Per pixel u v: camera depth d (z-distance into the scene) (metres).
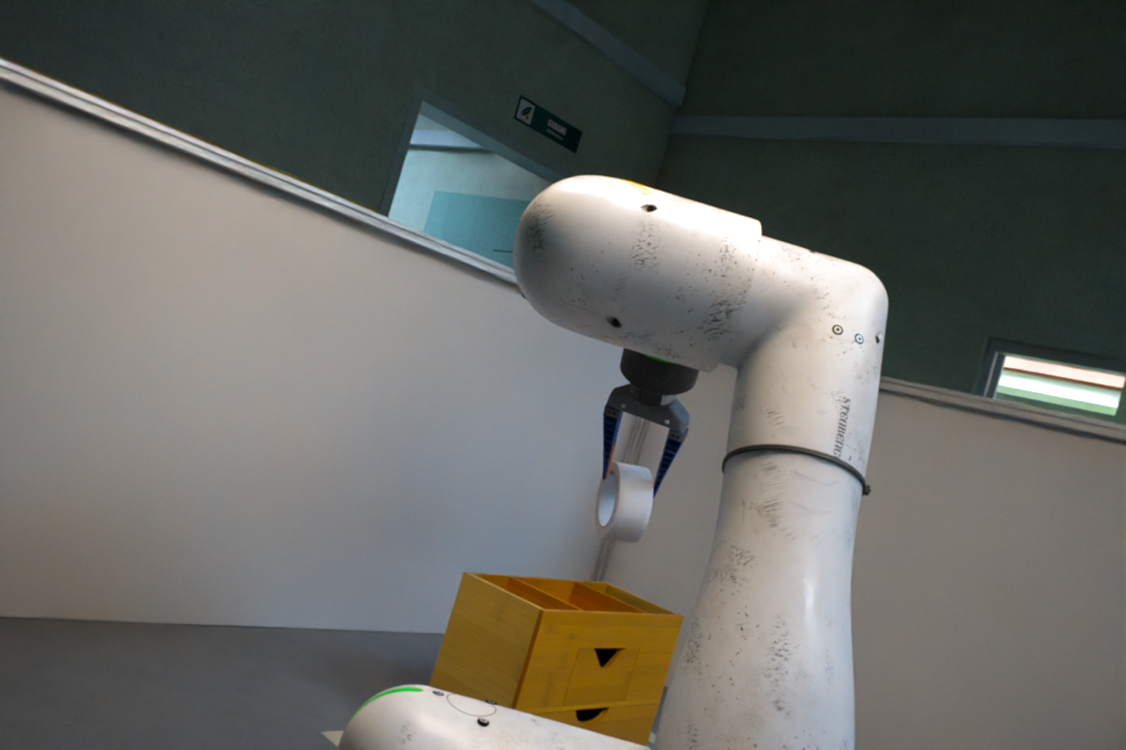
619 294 0.734
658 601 1.955
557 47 3.689
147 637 1.369
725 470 0.735
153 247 1.334
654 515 2.005
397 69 3.243
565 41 3.710
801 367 0.723
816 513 0.679
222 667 1.337
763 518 0.680
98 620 1.378
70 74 2.589
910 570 1.639
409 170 5.381
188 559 1.450
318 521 1.585
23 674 1.140
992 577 1.553
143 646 1.331
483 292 1.725
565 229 0.727
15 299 1.234
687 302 0.733
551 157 3.769
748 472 0.704
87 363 1.305
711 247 0.735
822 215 3.635
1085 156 3.073
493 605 1.328
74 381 1.298
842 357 0.727
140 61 2.700
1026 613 1.510
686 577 1.923
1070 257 3.039
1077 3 3.190
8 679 1.116
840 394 0.715
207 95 2.839
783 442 0.701
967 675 1.547
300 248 1.477
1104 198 3.011
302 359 1.512
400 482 1.680
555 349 1.868
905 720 1.595
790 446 0.696
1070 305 3.009
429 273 1.641
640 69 3.950
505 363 1.790
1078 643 1.455
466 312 1.708
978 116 3.326
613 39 3.821
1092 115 3.085
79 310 1.286
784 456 0.696
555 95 3.725
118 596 1.390
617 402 1.329
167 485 1.408
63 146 1.238
